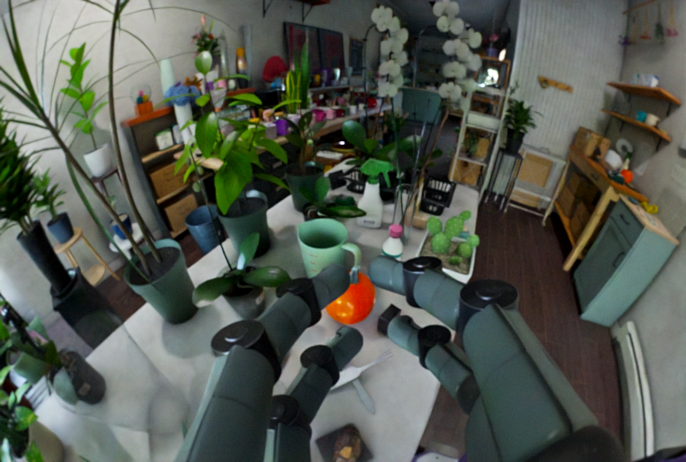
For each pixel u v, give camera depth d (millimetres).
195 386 378
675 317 534
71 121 858
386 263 103
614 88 1393
